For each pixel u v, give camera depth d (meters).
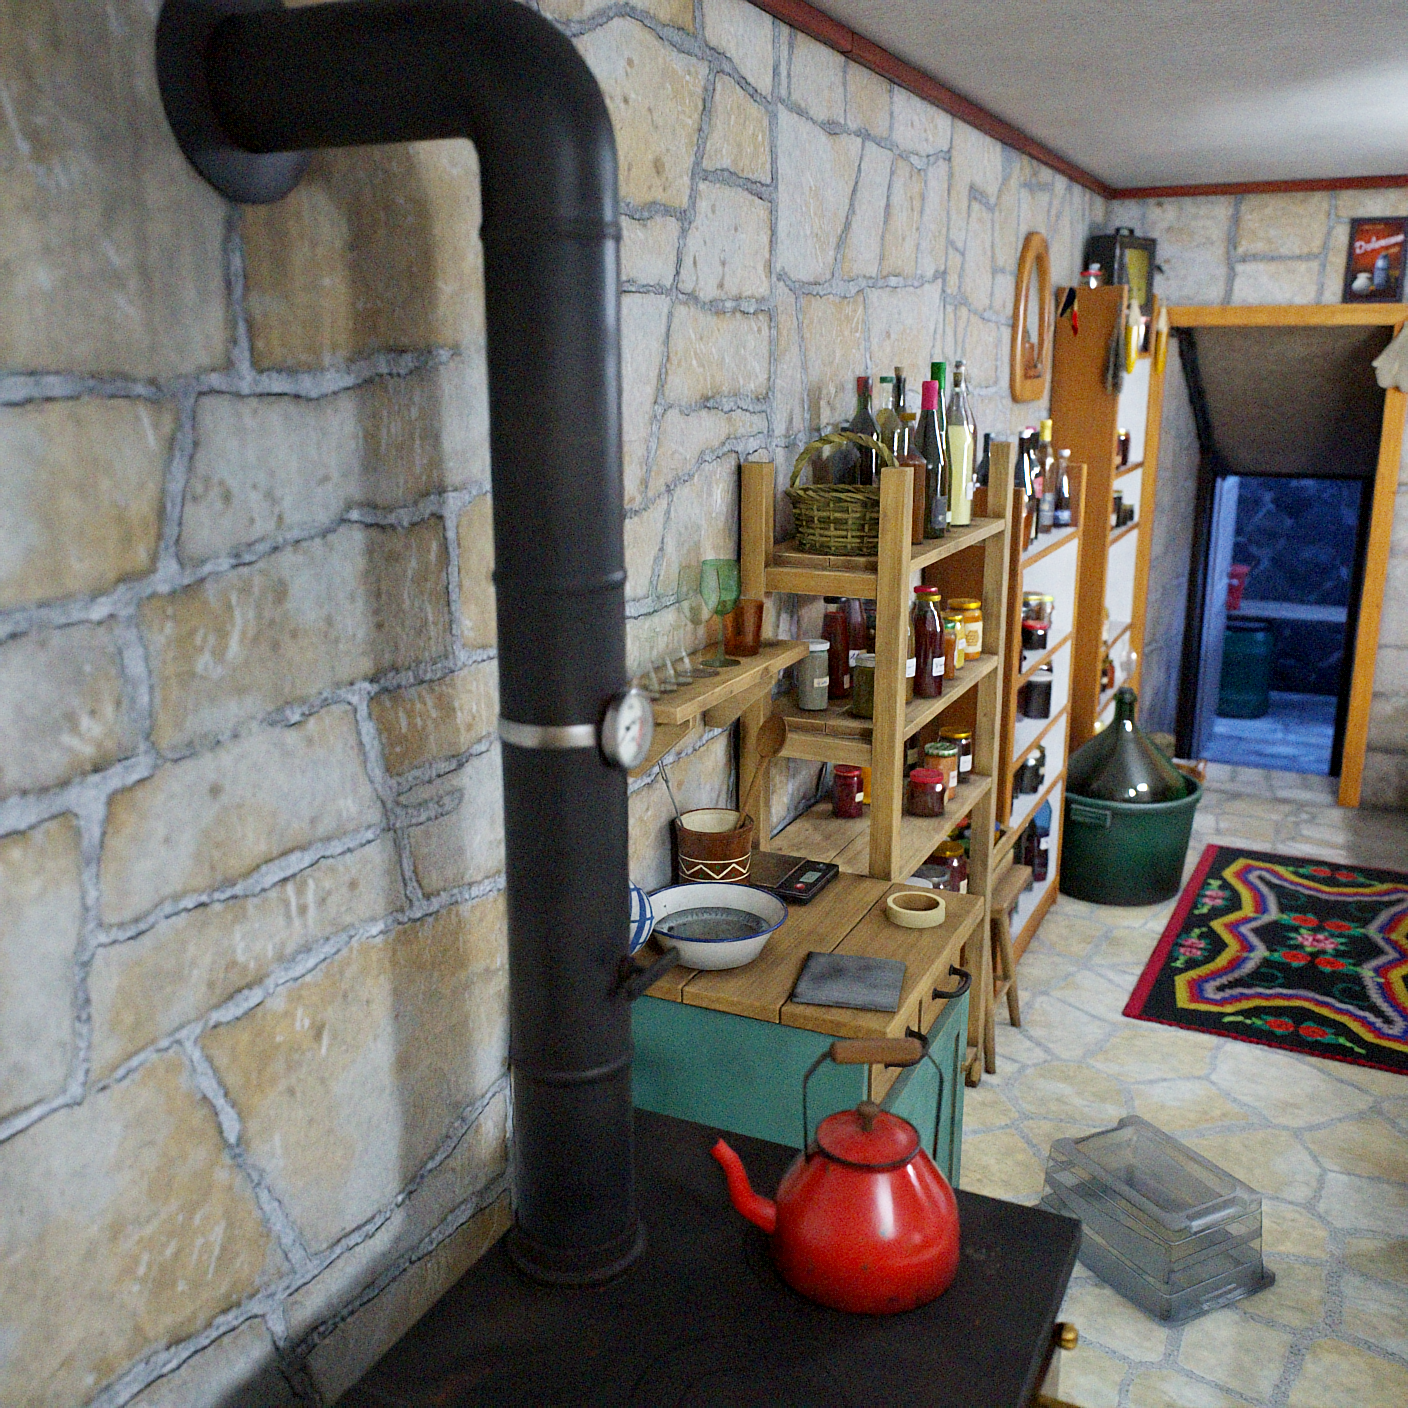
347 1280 1.659
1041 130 3.851
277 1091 1.508
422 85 1.168
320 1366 1.631
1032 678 4.033
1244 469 7.175
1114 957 4.052
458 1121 1.848
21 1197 1.217
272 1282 1.539
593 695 1.259
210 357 1.315
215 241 1.305
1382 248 4.929
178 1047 1.372
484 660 1.789
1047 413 4.724
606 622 1.253
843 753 2.466
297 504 1.443
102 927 1.269
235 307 1.337
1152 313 5.180
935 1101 2.324
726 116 2.257
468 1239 1.898
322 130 1.245
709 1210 1.520
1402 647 5.199
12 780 1.165
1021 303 4.126
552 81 1.133
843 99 2.717
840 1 2.430
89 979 1.263
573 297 1.168
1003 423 4.177
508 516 1.223
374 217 1.502
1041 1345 1.321
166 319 1.261
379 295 1.524
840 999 1.995
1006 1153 3.061
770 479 2.432
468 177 1.648
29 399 1.143
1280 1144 3.096
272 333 1.382
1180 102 3.417
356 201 1.473
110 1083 1.300
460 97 1.155
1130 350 4.562
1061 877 4.510
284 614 1.440
